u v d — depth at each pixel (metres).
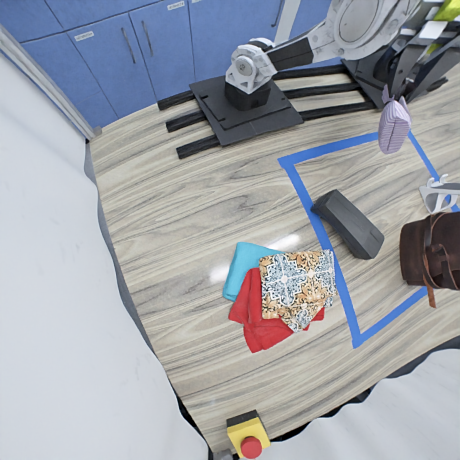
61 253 0.255
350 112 0.484
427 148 0.479
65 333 0.205
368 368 0.391
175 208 0.442
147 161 0.457
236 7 0.731
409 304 0.413
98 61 0.725
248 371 0.396
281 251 0.431
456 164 0.472
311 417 0.375
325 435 0.326
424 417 0.295
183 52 0.879
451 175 0.467
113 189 0.448
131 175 0.452
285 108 0.448
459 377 0.340
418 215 0.447
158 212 0.440
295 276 0.384
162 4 0.632
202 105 0.450
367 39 0.169
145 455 0.200
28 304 0.166
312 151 0.464
